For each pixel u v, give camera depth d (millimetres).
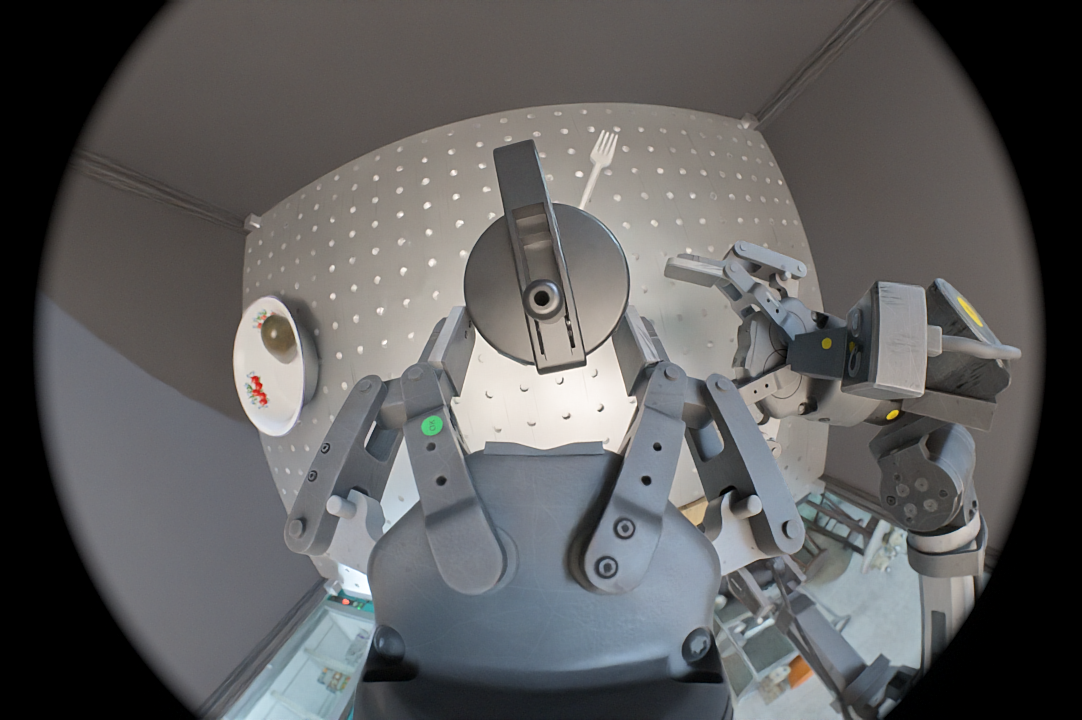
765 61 177
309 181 324
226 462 230
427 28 152
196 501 143
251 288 328
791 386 109
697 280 148
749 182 340
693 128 339
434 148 333
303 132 220
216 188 193
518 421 333
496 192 334
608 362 335
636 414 84
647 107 338
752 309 140
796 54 135
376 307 331
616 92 310
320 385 330
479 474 53
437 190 333
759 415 339
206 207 201
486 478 52
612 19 169
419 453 50
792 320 106
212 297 250
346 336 331
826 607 376
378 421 74
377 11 106
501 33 184
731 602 919
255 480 280
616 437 334
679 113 339
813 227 314
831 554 780
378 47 153
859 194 190
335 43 120
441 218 333
